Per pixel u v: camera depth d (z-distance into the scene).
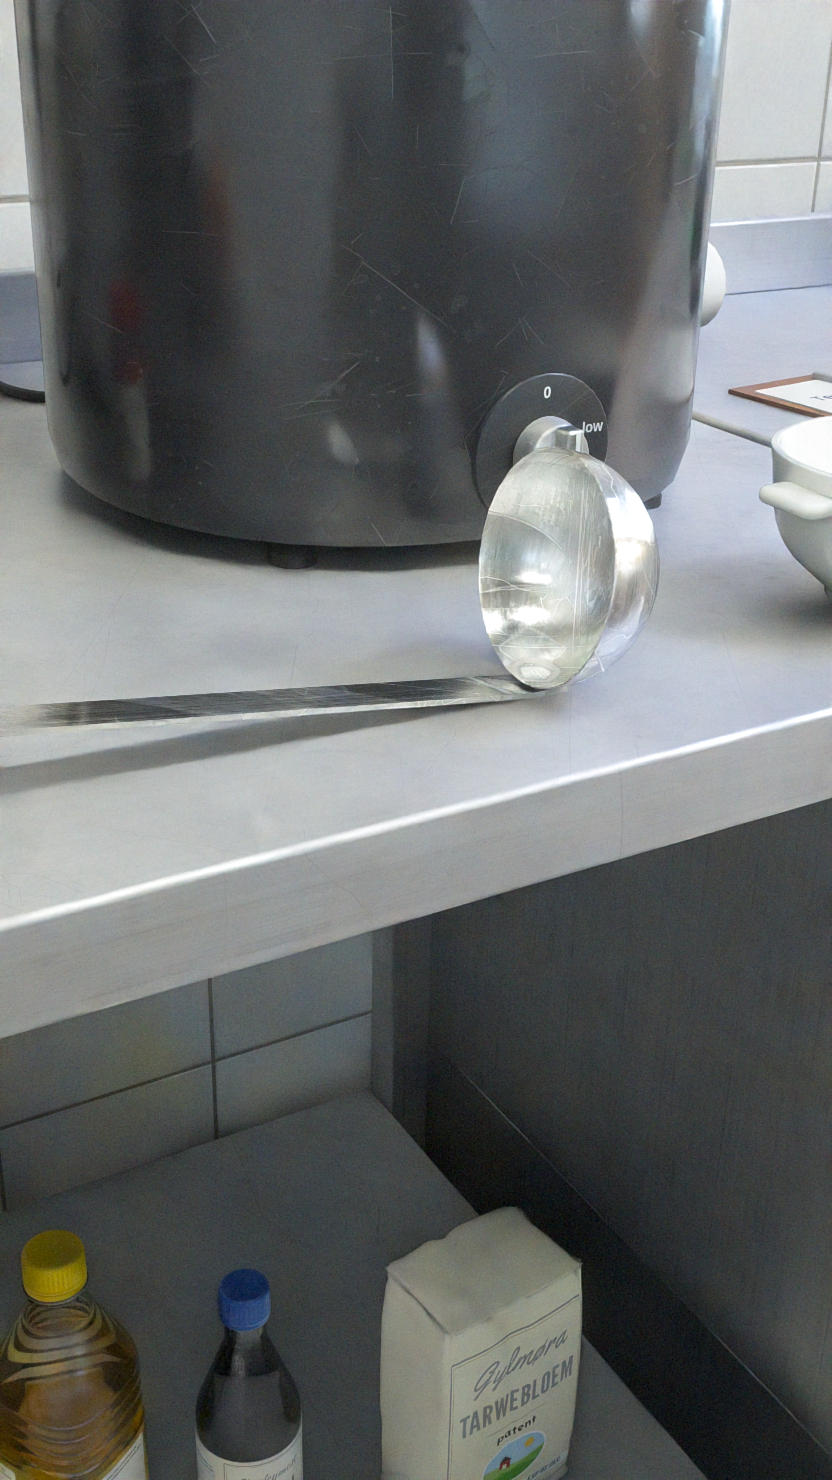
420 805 0.533
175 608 0.689
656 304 0.740
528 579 0.646
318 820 0.522
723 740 0.585
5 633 0.660
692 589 0.722
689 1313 1.230
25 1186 1.415
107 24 0.661
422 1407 1.032
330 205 0.656
